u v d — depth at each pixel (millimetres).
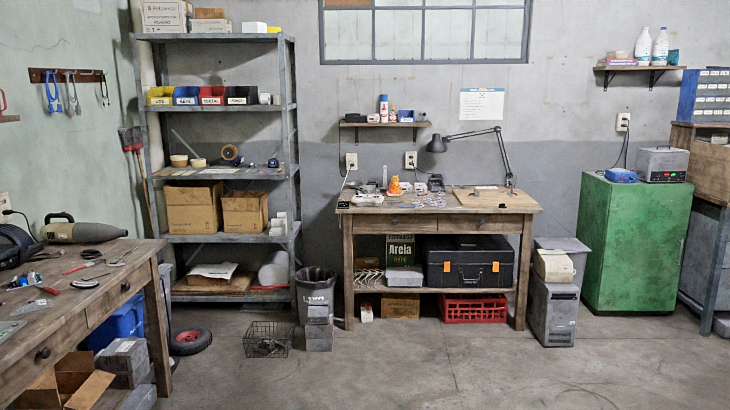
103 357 2116
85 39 2659
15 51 2148
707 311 2914
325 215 3514
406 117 3175
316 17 3180
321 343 2807
